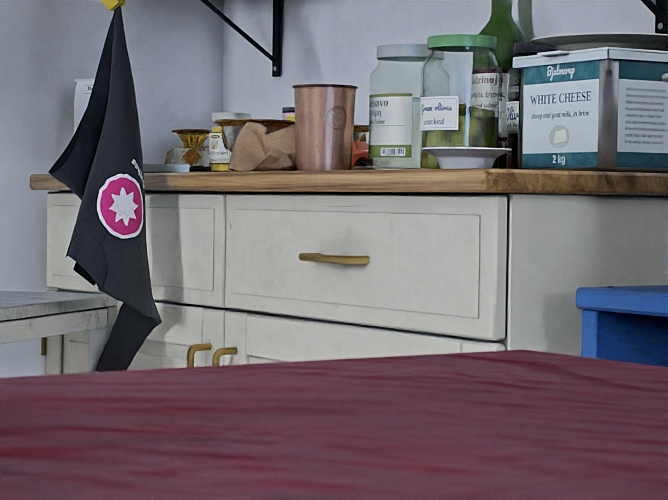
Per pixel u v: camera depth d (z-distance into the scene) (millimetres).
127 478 540
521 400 768
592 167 1869
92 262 2180
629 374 894
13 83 2698
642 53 1866
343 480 541
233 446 612
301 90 2093
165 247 2334
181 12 2867
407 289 1865
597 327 1665
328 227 1996
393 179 1846
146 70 2832
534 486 535
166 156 2712
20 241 2712
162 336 2345
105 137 2211
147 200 2381
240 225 2165
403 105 2100
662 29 2030
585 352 1676
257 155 2189
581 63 1885
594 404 757
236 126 2257
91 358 2338
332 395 776
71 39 2753
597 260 1822
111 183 2199
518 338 1761
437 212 1822
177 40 2864
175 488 522
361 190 1901
